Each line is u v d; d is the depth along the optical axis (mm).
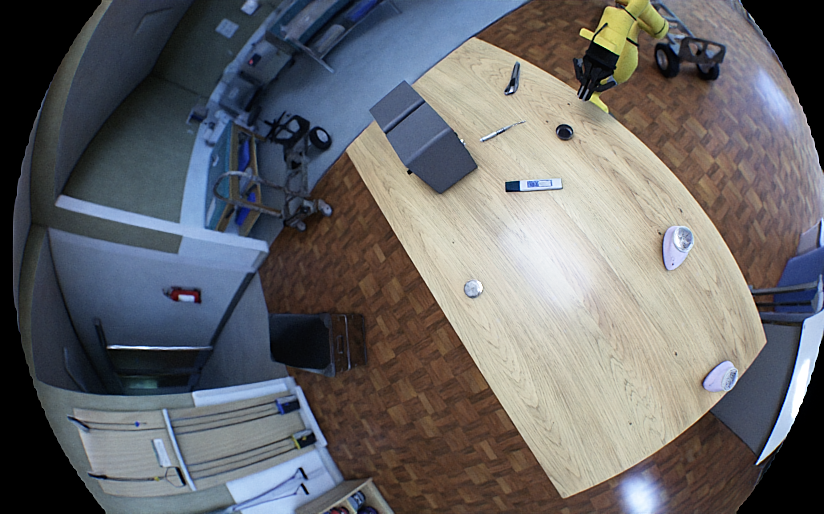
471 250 685
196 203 2326
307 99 2865
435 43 1905
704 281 363
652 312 432
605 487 799
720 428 487
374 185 895
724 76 578
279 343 1734
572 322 530
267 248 2617
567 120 591
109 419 487
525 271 606
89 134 867
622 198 502
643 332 436
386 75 2134
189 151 2577
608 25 290
